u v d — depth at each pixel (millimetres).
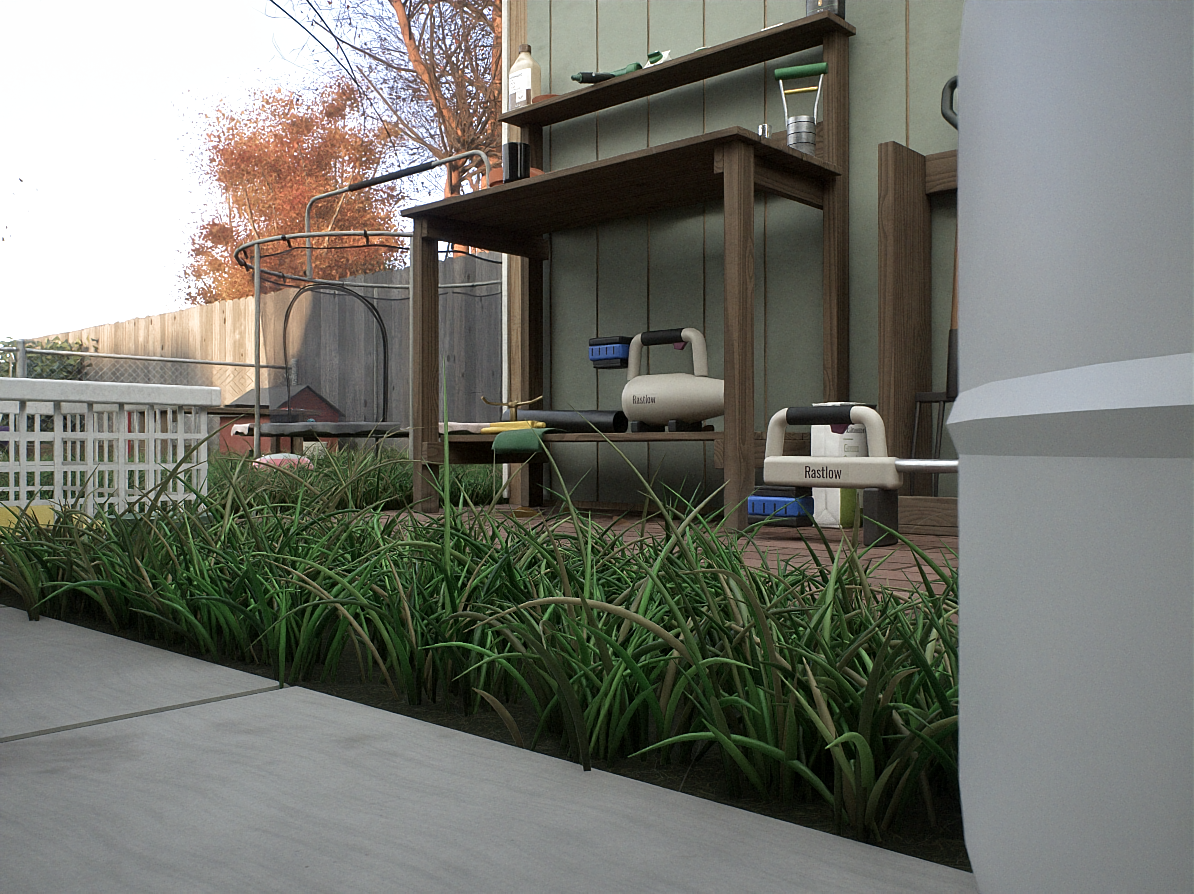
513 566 910
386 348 4684
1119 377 107
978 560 152
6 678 823
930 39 2446
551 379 3292
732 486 2217
